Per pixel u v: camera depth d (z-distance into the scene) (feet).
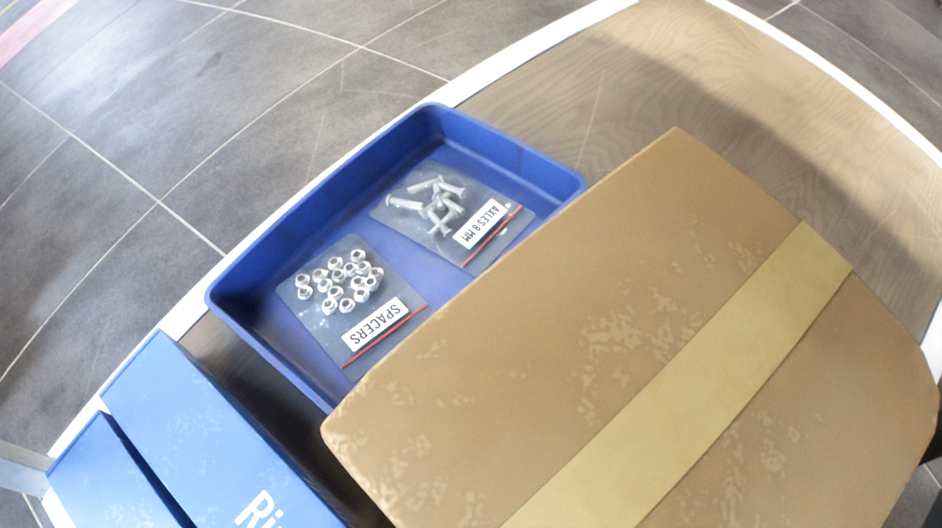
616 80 1.612
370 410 1.027
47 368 2.759
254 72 2.825
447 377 1.004
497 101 1.699
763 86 1.470
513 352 0.984
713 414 0.886
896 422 0.788
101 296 2.742
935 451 1.421
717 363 0.894
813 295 0.858
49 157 3.186
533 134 1.647
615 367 0.940
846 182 1.352
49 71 3.581
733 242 0.913
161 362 1.521
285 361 1.678
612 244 0.970
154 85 3.048
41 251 2.966
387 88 2.561
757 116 1.464
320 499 1.359
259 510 1.386
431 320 1.028
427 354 1.019
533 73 1.690
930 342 1.221
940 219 1.224
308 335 1.691
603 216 0.981
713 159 0.942
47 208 3.045
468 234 1.586
